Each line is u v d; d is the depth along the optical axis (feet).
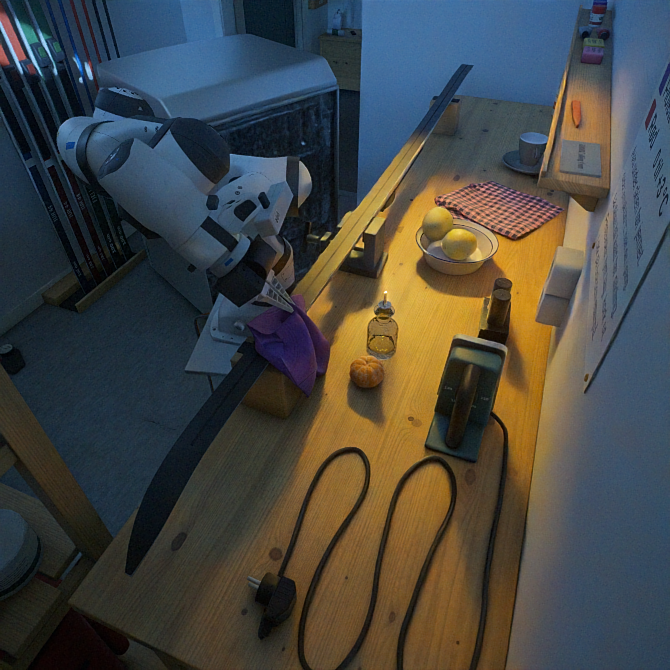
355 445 2.577
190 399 6.541
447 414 2.683
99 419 6.312
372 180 7.898
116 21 7.945
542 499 2.061
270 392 2.589
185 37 9.480
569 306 2.754
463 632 1.950
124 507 5.450
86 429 6.202
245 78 6.019
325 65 6.596
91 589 2.072
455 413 2.322
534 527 2.068
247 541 2.216
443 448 2.524
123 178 2.037
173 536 2.234
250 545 2.203
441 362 3.000
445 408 2.659
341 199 10.377
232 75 6.060
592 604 1.159
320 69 6.548
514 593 2.054
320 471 2.447
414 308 3.362
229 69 6.236
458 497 2.364
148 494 1.984
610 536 1.163
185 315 7.750
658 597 0.854
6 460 1.895
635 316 1.445
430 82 6.675
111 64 6.423
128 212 2.166
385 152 7.526
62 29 7.130
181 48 6.955
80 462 5.861
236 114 5.937
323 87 6.568
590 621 1.142
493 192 4.478
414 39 6.422
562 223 4.138
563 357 2.496
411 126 7.136
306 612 1.989
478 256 3.730
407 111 7.025
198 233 2.181
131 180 2.041
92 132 2.774
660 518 0.929
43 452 2.039
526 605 1.826
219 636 1.944
